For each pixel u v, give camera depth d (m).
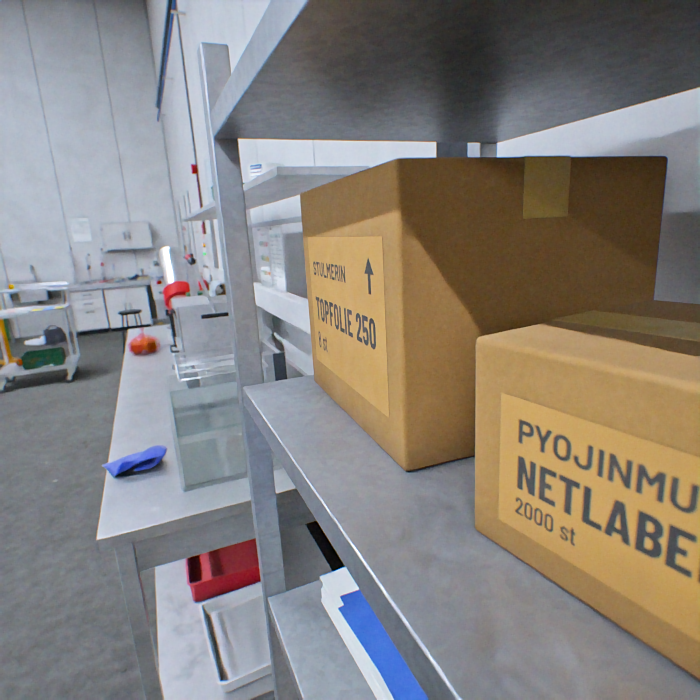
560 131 0.815
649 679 0.225
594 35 0.334
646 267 0.469
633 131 0.698
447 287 0.398
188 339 2.559
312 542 2.139
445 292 0.398
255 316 0.683
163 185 9.133
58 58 8.121
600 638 0.248
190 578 1.890
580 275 0.443
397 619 0.274
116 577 2.345
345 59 0.354
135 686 1.765
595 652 0.240
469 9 0.282
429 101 0.488
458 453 0.439
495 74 0.410
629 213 0.447
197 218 3.366
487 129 0.654
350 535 0.343
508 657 0.240
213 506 1.244
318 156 1.870
